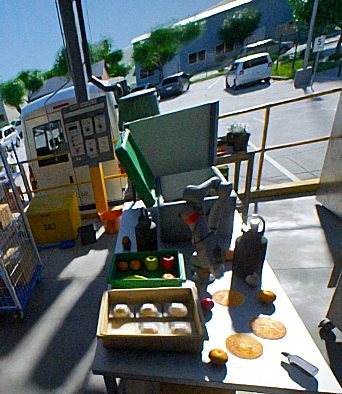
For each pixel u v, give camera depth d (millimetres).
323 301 2078
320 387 855
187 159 2172
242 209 3212
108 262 3319
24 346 2526
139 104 3003
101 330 1166
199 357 1049
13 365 2372
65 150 3931
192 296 1209
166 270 1522
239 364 985
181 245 1707
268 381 911
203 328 1040
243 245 1252
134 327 1243
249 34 37053
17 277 2986
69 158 4914
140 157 2046
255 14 35308
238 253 1291
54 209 3879
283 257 2587
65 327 2589
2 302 2872
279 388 886
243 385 926
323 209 3045
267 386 899
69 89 4465
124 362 1120
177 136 2105
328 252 2484
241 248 1265
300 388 868
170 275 1409
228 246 1572
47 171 5172
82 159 3933
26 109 4774
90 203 5278
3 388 2201
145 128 2138
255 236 1222
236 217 1806
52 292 3113
